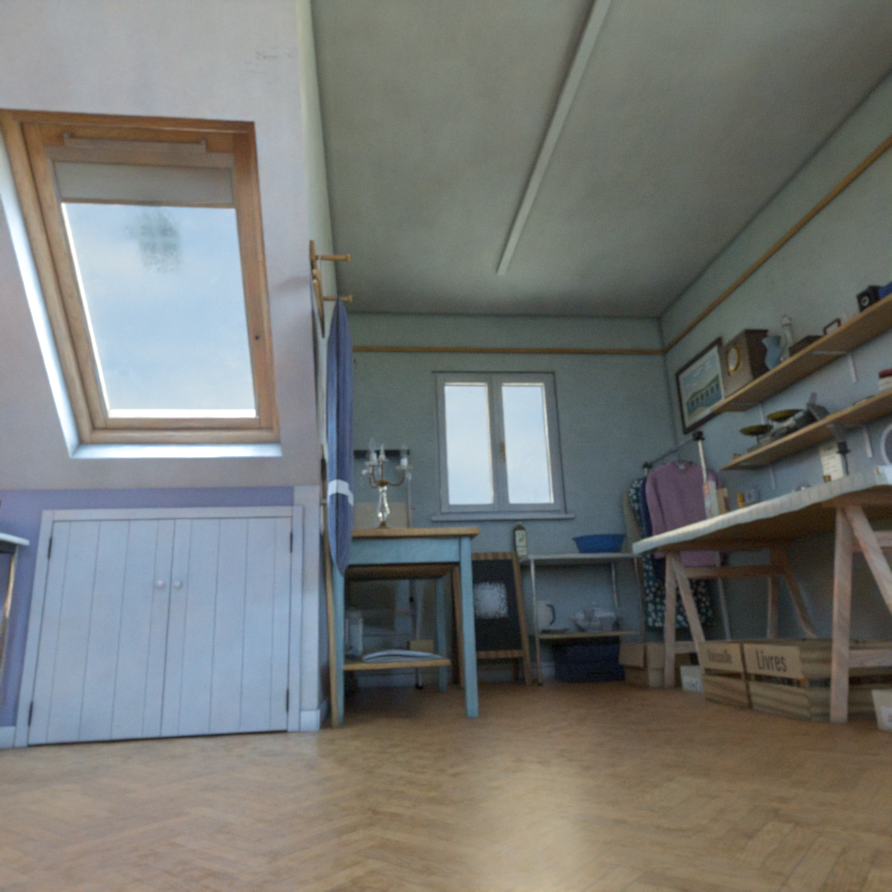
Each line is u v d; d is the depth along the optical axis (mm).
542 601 4188
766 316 3678
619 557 4054
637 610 4412
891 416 2807
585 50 2589
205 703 2414
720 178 3437
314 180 2519
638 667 3595
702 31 2566
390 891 929
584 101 2890
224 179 2216
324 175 3148
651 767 1630
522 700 3118
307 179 2210
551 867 996
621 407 4785
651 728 2197
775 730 2071
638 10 2467
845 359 3074
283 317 2318
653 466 4694
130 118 2060
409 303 4639
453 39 2559
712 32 2572
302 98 2051
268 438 2665
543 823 1214
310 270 2306
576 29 2536
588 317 4946
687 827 1158
